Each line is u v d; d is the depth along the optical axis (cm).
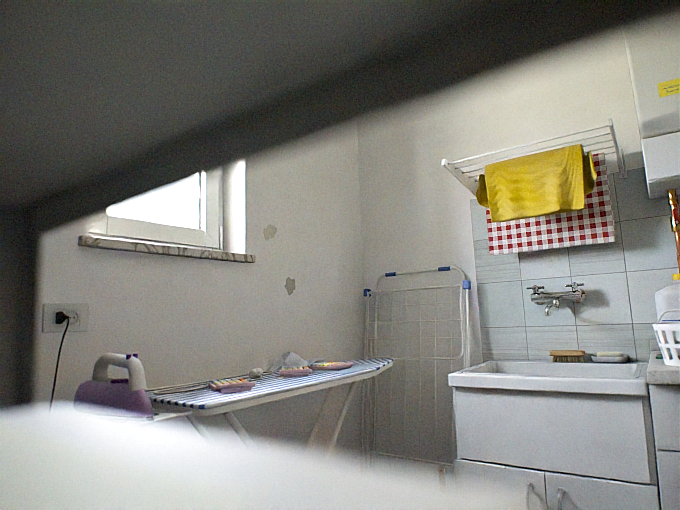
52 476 15.1
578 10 13.2
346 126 18.1
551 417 137.8
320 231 216.2
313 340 202.5
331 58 17.9
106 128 23.3
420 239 224.9
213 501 12.7
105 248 130.2
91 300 125.9
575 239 173.0
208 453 17.7
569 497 130.9
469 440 152.3
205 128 23.8
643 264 166.9
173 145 25.5
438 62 15.9
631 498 121.6
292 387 129.5
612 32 12.6
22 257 38.1
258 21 15.4
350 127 18.0
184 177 24.5
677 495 110.7
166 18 15.0
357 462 218.3
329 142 231.2
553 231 178.1
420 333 209.7
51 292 117.6
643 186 169.2
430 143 226.5
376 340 234.5
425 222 224.1
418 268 224.0
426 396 215.0
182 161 24.8
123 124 22.9
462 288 206.1
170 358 143.9
